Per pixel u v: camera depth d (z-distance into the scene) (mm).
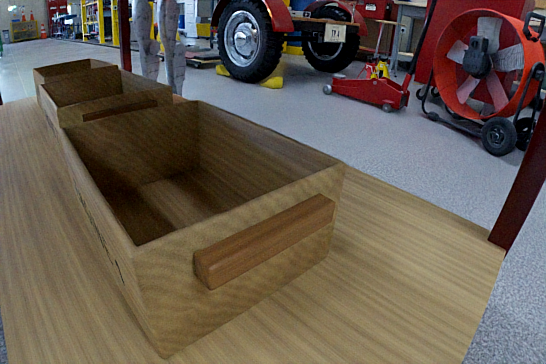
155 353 287
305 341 314
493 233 460
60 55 4572
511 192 422
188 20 6794
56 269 370
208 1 6524
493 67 1521
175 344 284
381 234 484
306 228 307
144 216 480
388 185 629
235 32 2407
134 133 512
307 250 383
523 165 397
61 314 310
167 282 244
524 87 1278
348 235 480
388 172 1179
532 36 1233
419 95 2381
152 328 255
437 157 1348
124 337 299
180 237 235
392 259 433
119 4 1297
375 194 594
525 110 2701
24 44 9100
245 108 1821
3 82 2691
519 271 693
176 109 549
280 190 300
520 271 693
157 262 228
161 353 276
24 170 603
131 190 544
